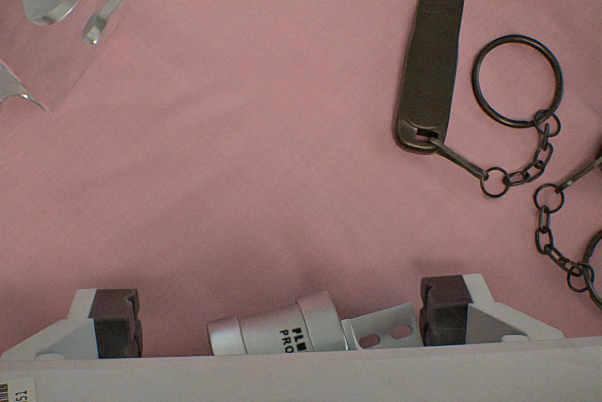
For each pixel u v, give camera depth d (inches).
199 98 9.98
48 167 9.78
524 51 10.25
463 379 6.86
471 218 9.93
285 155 9.93
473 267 9.85
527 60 10.24
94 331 8.55
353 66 10.12
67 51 9.18
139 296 9.62
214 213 9.80
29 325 9.52
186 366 7.10
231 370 7.04
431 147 9.76
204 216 9.79
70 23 8.98
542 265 9.89
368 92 10.09
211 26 10.11
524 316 8.32
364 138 10.00
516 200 9.98
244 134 9.94
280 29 10.15
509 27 10.29
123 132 9.88
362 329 9.02
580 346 7.20
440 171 9.99
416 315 9.74
